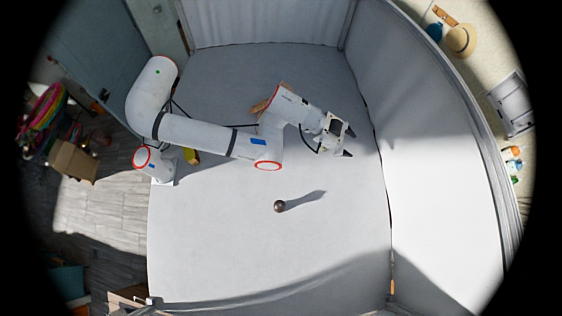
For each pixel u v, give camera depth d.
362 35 0.949
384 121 0.874
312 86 1.108
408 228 0.627
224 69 1.167
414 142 0.629
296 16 1.082
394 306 0.509
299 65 1.191
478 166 0.298
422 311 0.374
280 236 0.758
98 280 1.100
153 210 0.775
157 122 0.369
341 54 1.279
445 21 0.718
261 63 1.192
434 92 0.473
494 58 0.457
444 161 0.450
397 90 0.718
